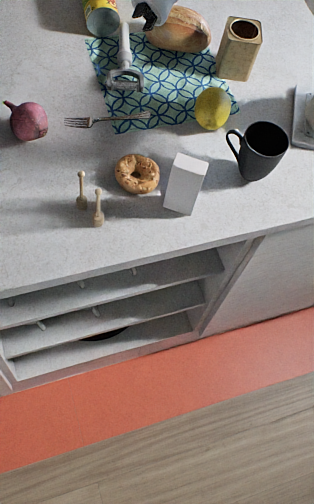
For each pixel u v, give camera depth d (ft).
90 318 4.385
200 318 4.868
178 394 5.472
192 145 3.323
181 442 5.247
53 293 3.656
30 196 2.989
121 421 5.269
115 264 2.854
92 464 5.044
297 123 3.476
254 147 3.202
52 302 3.624
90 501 4.891
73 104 3.358
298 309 6.089
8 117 3.239
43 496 4.860
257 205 3.166
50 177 3.068
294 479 5.221
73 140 3.220
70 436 5.139
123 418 5.285
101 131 3.282
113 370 5.504
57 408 5.248
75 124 3.277
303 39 3.959
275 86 3.677
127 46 3.545
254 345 5.841
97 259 2.853
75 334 4.303
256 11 4.045
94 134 3.263
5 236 2.847
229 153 3.332
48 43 3.589
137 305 4.496
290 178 3.299
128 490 4.977
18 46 3.539
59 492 4.893
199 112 3.251
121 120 3.342
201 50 3.689
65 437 5.129
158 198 3.096
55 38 3.621
